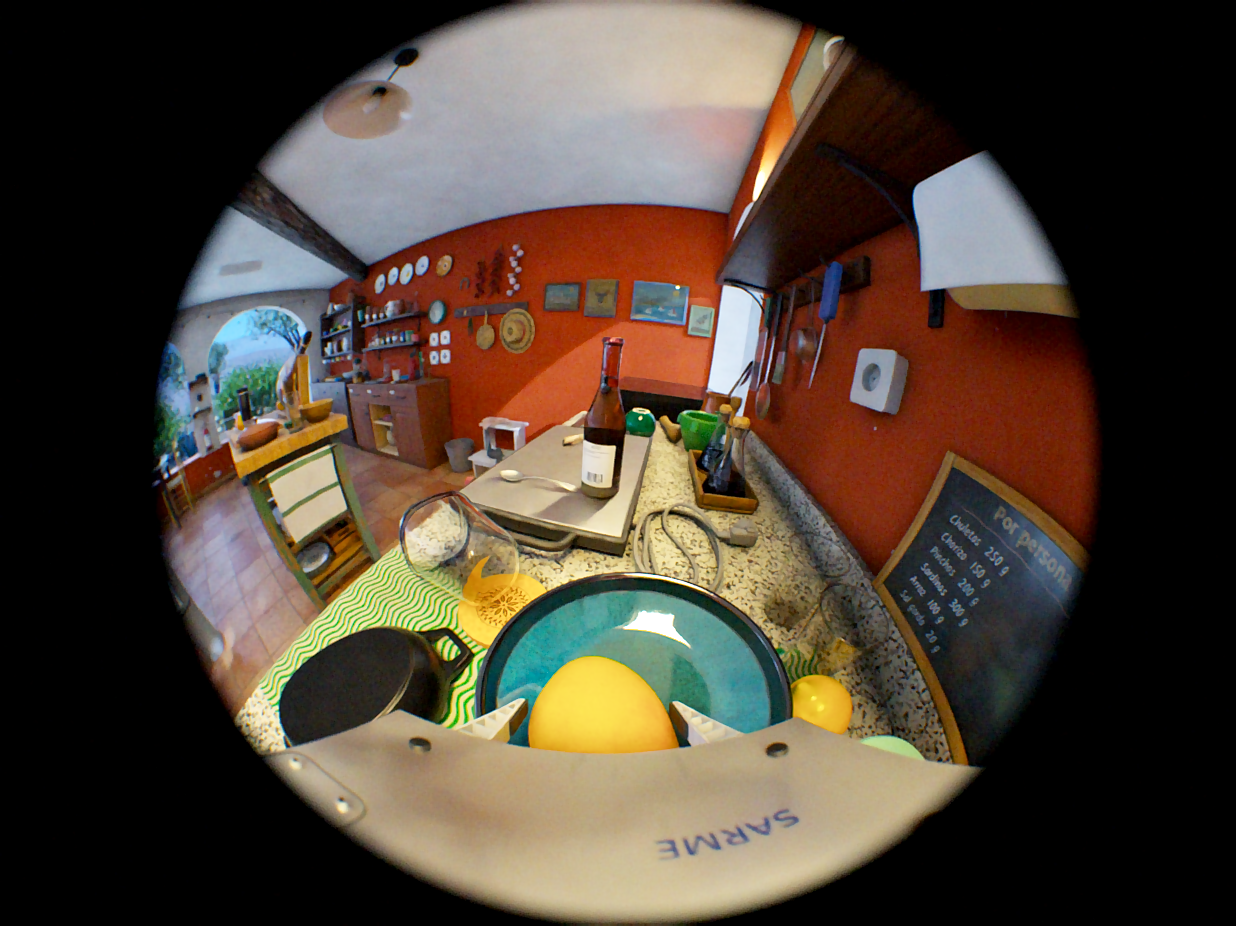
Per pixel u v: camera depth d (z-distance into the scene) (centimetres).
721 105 40.5
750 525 35.6
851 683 14.6
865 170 9.7
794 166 15.0
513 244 167.8
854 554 26.3
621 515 35.7
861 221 19.0
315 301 180.6
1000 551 6.3
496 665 13.5
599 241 161.0
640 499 46.5
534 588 25.0
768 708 12.1
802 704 10.7
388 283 190.1
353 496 92.9
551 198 136.7
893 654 13.5
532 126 58.3
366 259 162.6
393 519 146.3
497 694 12.0
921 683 8.4
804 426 48.5
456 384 223.9
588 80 31.9
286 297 126.3
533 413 222.4
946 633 8.8
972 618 6.8
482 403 226.8
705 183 106.3
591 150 83.2
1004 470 7.4
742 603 26.5
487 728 6.5
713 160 82.0
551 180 112.4
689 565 32.3
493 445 229.9
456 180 90.9
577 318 186.9
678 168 95.5
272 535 43.8
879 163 7.6
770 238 35.5
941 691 5.9
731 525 41.3
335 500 77.4
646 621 21.3
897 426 22.7
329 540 83.9
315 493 66.0
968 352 10.8
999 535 6.8
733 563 32.9
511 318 189.7
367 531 102.0
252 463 33.7
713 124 54.0
